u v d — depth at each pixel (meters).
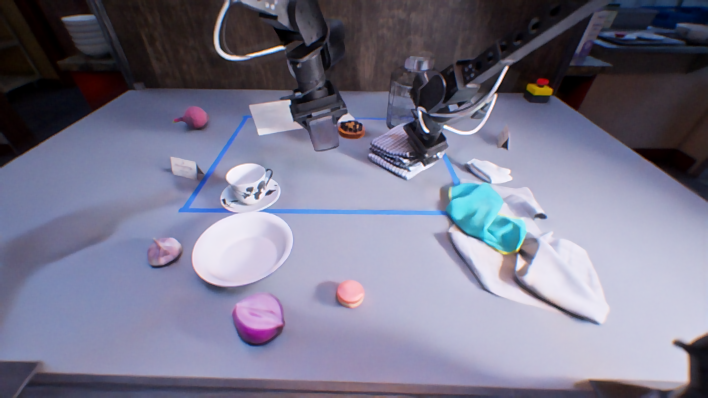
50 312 0.486
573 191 0.742
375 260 0.572
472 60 0.495
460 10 1.087
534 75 1.227
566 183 0.768
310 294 0.514
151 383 0.379
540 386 0.405
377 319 0.479
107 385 0.381
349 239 0.614
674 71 1.956
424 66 0.854
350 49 1.182
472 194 0.686
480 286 0.527
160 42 1.184
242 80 1.272
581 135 0.975
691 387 0.282
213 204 0.698
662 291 0.521
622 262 0.570
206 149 0.896
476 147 0.911
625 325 0.473
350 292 0.488
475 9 1.084
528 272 0.513
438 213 0.676
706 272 0.553
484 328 0.468
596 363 0.428
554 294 0.497
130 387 0.380
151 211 0.678
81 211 0.677
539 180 0.778
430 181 0.773
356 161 0.846
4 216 0.663
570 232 0.632
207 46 1.189
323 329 0.466
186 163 0.762
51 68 3.518
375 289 0.522
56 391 0.372
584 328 0.469
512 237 0.589
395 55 1.192
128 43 1.190
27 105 3.222
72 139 0.941
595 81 2.002
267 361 0.429
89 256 0.576
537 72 1.219
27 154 0.869
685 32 1.723
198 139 0.944
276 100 1.200
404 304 0.500
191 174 0.771
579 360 0.431
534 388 0.377
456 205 0.666
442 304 0.500
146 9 1.112
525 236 0.595
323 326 0.469
